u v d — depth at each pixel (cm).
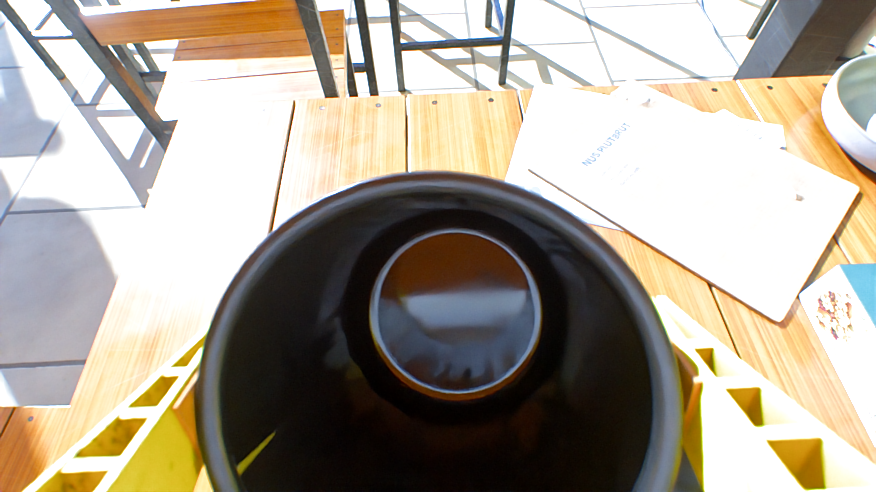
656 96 58.5
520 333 16.7
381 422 14.3
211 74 107.1
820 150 53.5
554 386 14.2
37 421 64.9
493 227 16.3
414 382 17.1
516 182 50.9
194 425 7.9
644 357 7.6
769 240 46.3
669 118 56.2
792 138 54.7
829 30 88.0
